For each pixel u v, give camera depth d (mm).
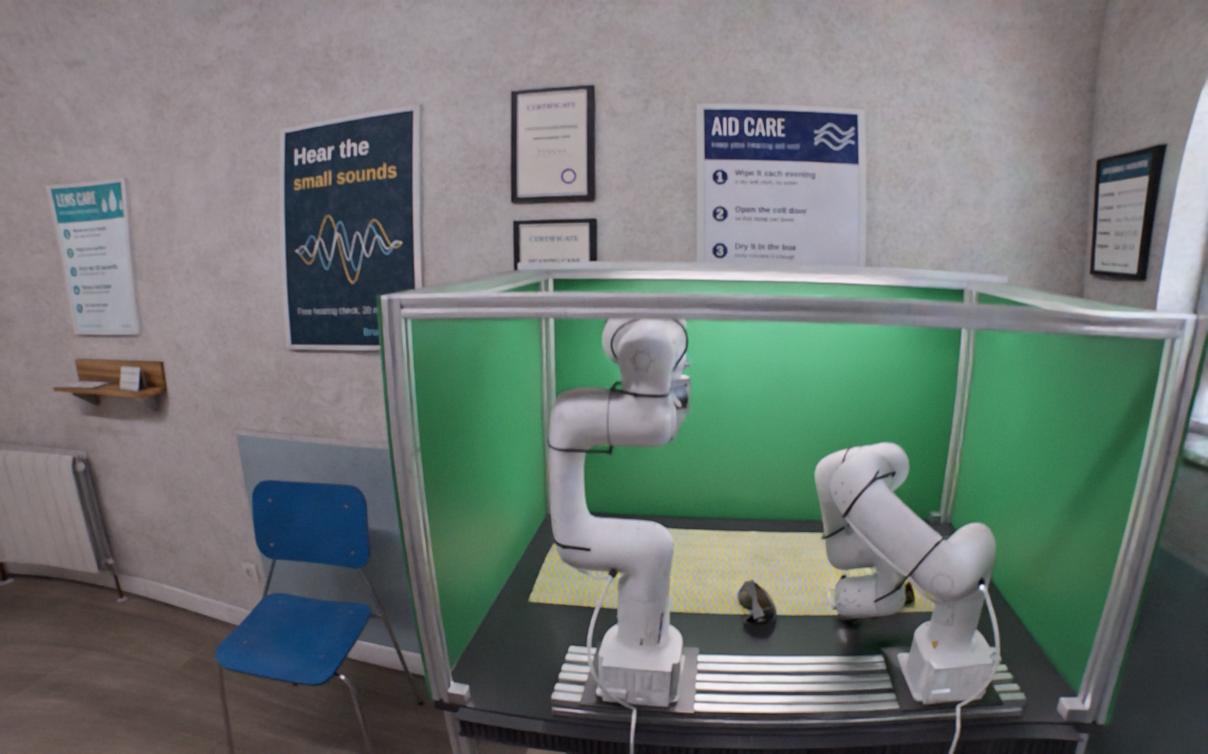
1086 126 1379
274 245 1846
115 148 1888
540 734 905
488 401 1263
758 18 1481
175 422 2086
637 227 1656
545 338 1643
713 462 1672
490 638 1156
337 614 1713
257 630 1570
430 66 1646
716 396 1634
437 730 1809
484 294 802
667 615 938
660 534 908
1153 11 1182
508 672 1053
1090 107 1366
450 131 1679
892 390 1562
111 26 1786
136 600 2313
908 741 822
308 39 1682
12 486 2217
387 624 1778
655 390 841
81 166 1931
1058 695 864
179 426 2085
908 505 1618
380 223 1757
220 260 1896
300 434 1974
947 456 1574
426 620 929
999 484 1285
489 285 1180
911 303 720
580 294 779
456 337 1090
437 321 1008
